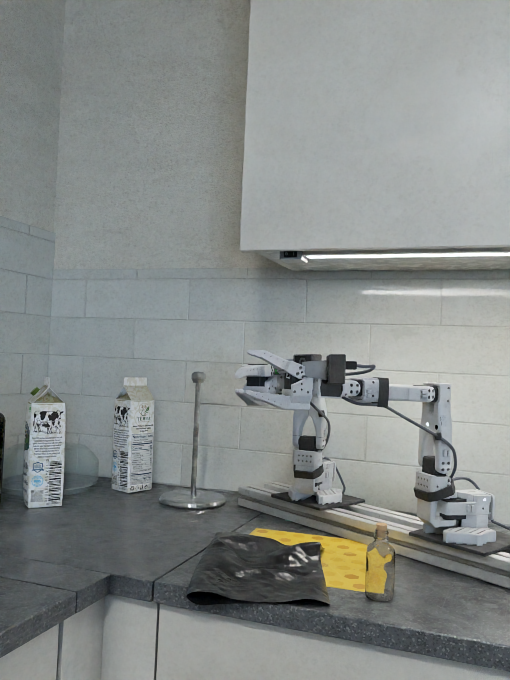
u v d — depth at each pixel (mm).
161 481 1590
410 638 782
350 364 899
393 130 1078
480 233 1023
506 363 1327
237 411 1528
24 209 1629
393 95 1080
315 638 841
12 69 1574
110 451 1643
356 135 1099
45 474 1298
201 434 1557
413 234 1059
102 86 1705
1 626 737
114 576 926
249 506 1369
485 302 1346
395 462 1396
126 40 1685
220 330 1551
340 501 1255
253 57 1171
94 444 1660
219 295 1555
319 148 1121
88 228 1702
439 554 1032
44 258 1696
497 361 1333
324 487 1286
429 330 1382
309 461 1217
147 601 929
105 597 953
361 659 820
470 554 985
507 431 1321
